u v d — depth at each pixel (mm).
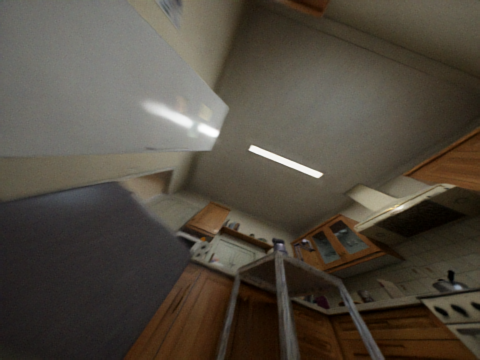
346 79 1462
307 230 2726
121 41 338
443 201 1038
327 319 1053
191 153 2182
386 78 1392
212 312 832
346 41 1318
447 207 1055
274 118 1819
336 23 1240
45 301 279
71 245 337
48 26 246
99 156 978
